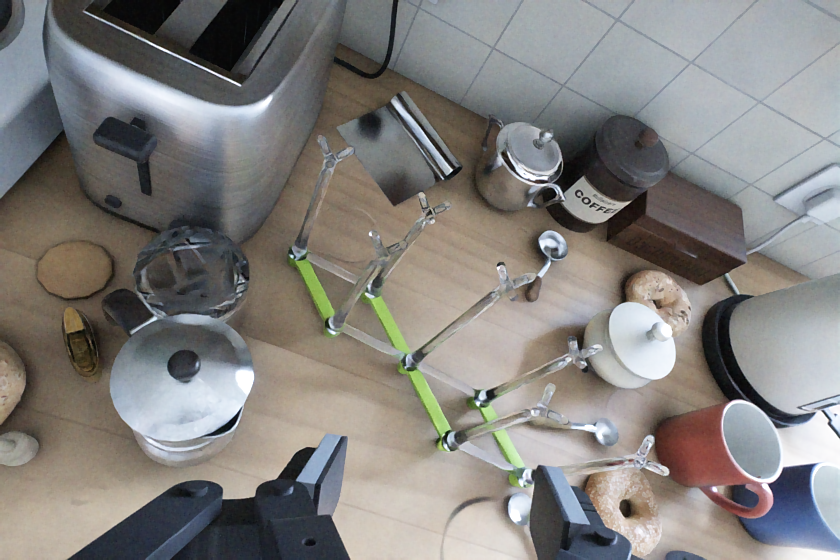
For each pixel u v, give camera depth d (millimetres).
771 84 594
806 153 659
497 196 632
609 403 600
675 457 568
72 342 389
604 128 605
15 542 366
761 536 582
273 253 523
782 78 586
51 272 434
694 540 566
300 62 396
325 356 498
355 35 664
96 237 467
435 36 639
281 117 396
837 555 630
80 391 413
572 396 585
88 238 464
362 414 488
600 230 718
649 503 539
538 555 151
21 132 429
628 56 605
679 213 675
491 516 494
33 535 370
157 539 100
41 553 368
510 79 665
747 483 520
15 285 428
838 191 677
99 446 403
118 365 299
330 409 479
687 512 578
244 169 399
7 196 454
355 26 653
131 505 395
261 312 493
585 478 548
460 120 706
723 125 652
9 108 412
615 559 115
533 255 653
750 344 646
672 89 627
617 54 606
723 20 548
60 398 407
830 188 683
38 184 467
